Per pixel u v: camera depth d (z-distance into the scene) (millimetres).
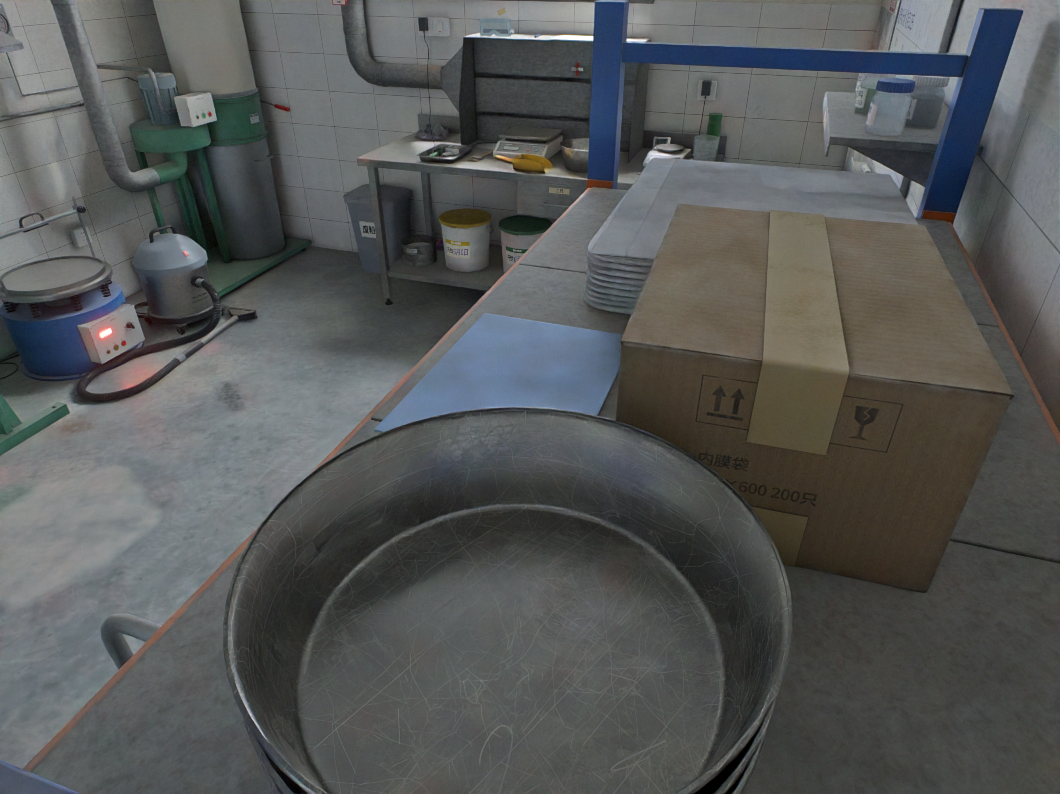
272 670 326
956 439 403
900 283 510
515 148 3423
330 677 354
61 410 2961
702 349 424
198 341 3479
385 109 4054
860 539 457
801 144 3441
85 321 3178
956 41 1486
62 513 2465
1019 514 533
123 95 3777
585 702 342
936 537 440
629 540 437
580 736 328
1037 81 953
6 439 2757
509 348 751
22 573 2225
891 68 1057
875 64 1061
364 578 410
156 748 374
